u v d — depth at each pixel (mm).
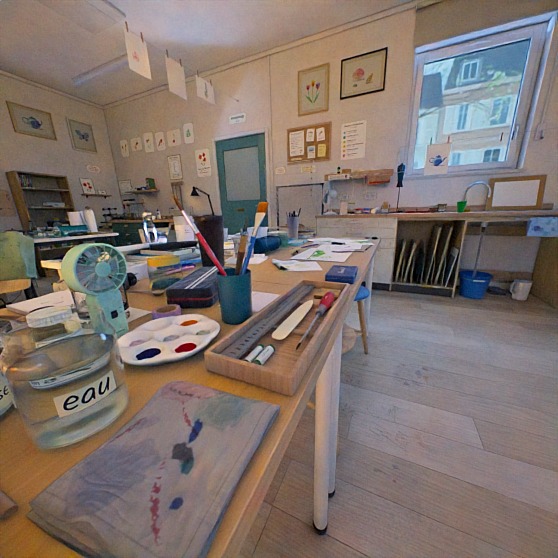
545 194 2403
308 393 259
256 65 3232
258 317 376
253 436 185
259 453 181
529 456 897
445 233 2553
